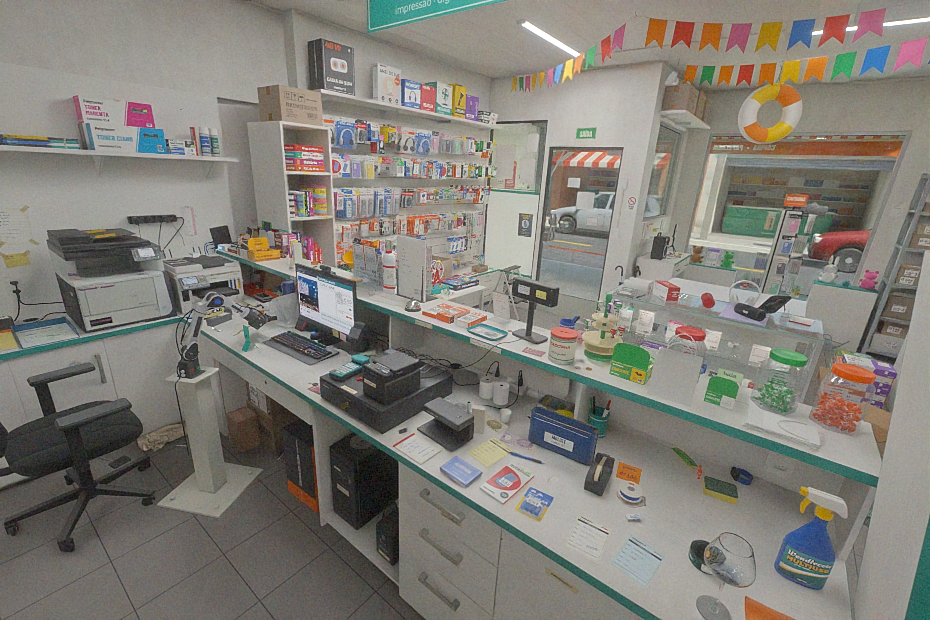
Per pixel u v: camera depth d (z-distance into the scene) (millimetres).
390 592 1795
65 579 1779
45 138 2253
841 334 4716
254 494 2284
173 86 2838
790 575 1076
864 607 927
